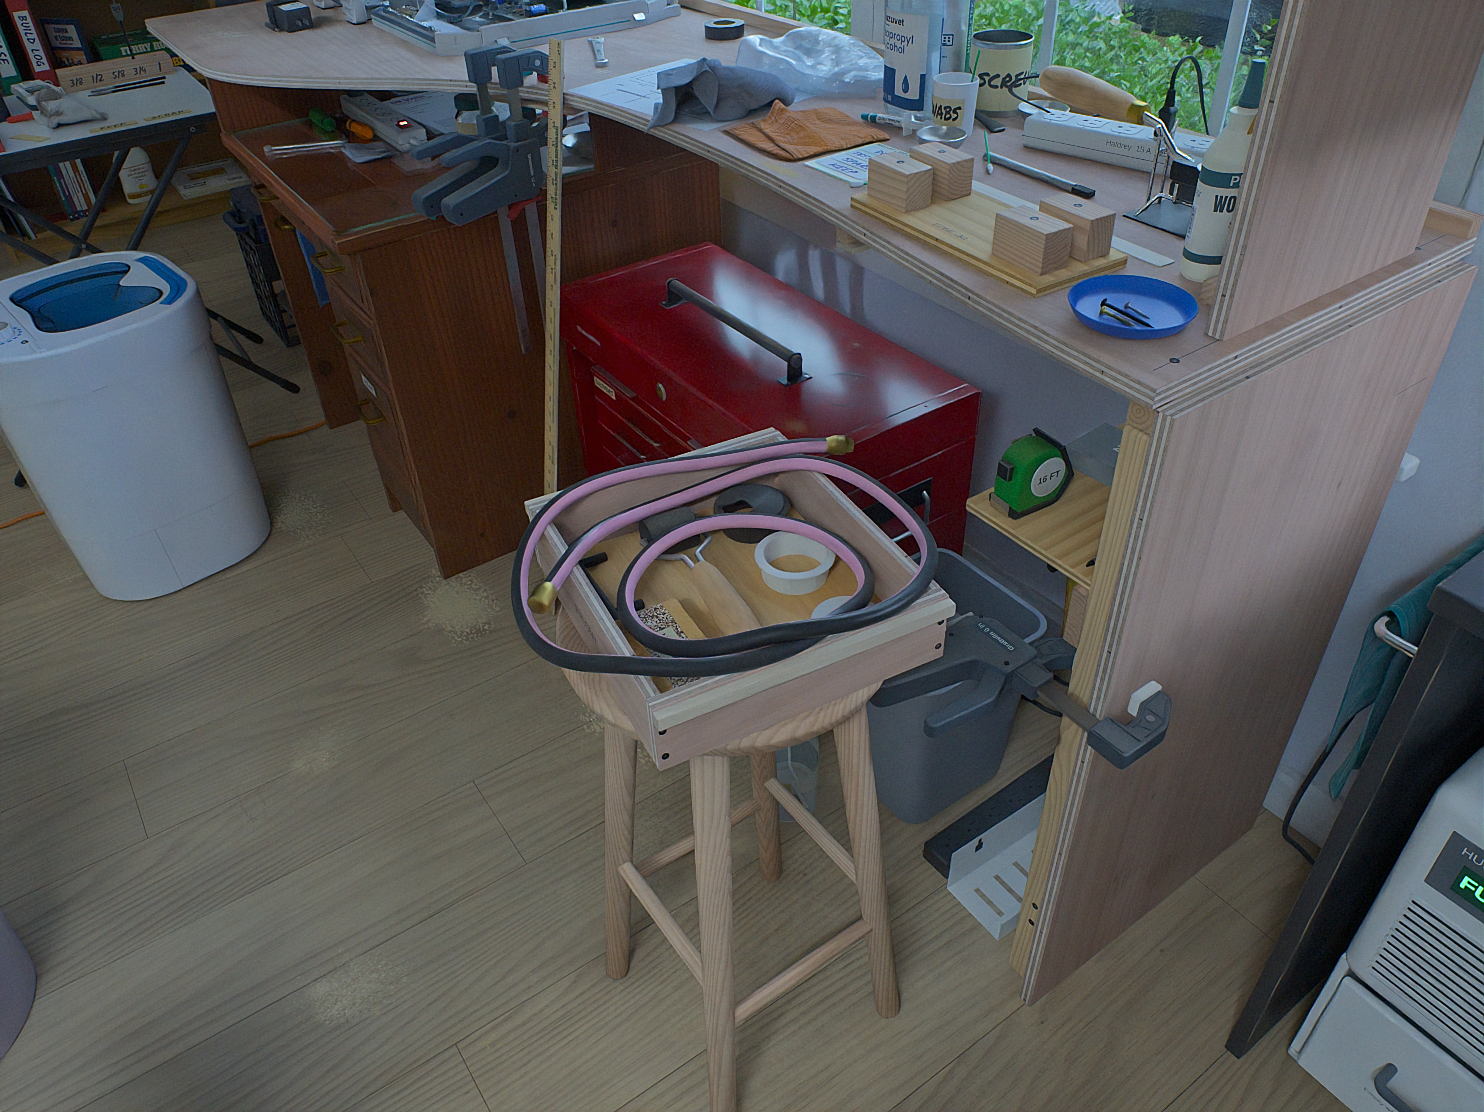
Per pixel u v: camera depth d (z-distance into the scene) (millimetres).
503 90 1497
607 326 1632
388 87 1546
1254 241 783
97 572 1880
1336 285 894
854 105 1351
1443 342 1010
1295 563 1065
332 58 1640
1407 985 1004
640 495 982
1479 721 1057
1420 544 1177
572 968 1337
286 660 1796
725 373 1496
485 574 1961
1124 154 1134
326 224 1591
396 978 1332
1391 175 857
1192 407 790
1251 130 840
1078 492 1069
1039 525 1028
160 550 1878
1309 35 698
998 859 1444
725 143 1246
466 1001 1306
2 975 1251
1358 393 950
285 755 1629
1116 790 1083
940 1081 1212
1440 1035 993
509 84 1440
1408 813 1074
